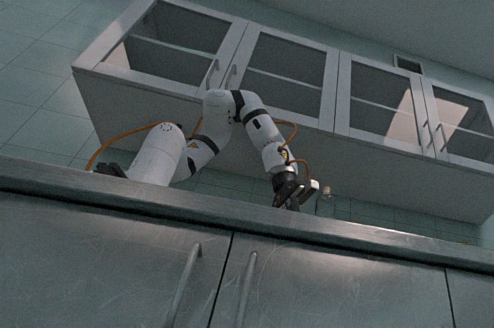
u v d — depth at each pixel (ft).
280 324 1.616
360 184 4.428
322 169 4.215
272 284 1.720
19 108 3.894
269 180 2.839
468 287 2.096
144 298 1.501
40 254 1.477
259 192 4.241
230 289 1.641
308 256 1.878
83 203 1.675
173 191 1.743
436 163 4.132
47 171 1.600
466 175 4.277
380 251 2.013
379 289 1.894
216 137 3.194
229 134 3.278
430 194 4.574
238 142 3.880
